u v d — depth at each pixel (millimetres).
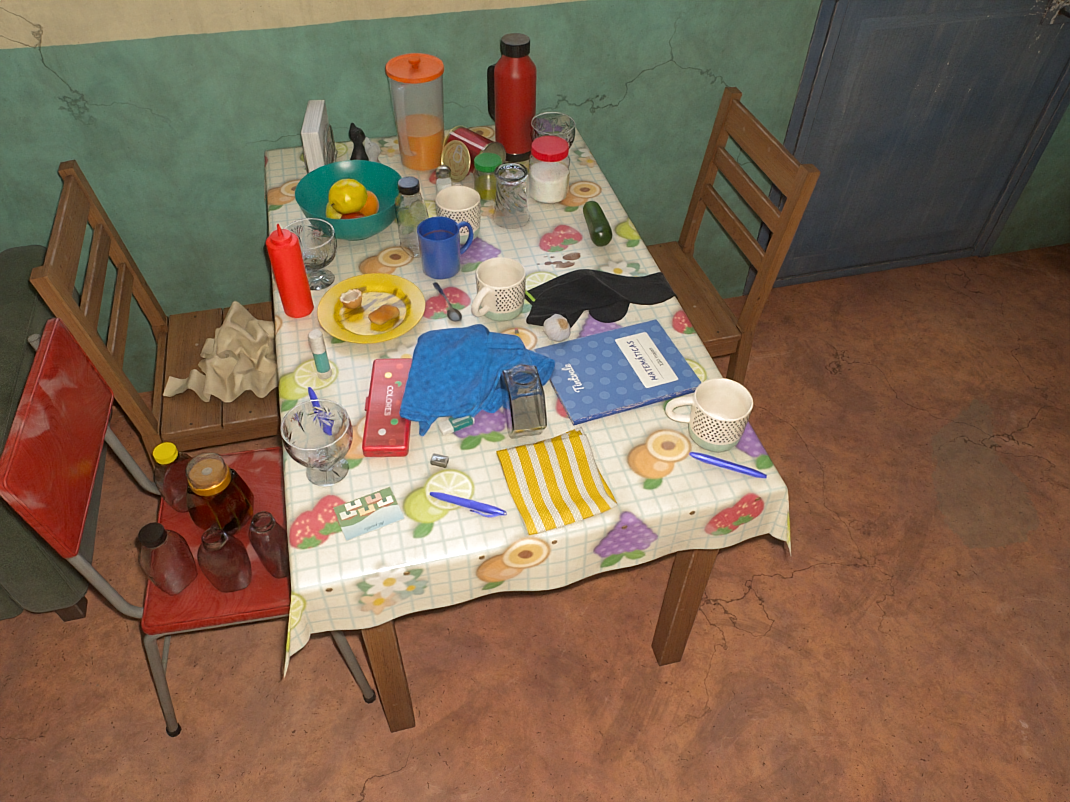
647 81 2091
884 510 2156
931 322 2684
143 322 2228
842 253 2749
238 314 1839
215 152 1935
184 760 1686
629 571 2015
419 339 1396
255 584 1468
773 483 1257
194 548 1517
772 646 1884
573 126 1791
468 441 1304
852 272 2814
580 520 1198
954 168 2588
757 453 1298
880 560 2049
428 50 1888
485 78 1973
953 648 1889
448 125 2036
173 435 1717
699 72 2110
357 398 1365
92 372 1422
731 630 1910
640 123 2176
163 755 1693
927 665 1859
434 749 1711
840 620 1933
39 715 1745
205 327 1938
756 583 1997
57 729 1726
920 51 2238
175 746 1706
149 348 2296
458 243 1554
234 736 1722
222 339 1822
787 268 2734
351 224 1575
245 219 2082
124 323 1697
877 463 2266
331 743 1716
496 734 1734
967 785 1679
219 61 1789
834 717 1772
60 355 1324
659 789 1663
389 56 1876
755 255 1882
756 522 1301
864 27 2145
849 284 2814
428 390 1328
